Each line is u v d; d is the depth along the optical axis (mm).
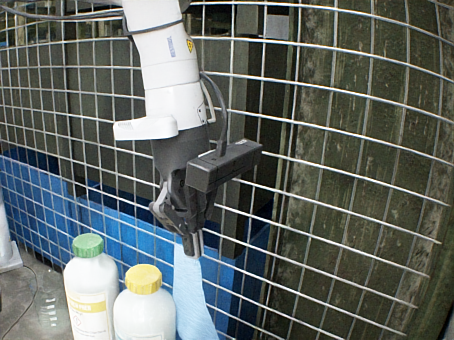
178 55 401
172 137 429
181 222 468
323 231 986
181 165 439
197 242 501
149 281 494
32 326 720
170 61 401
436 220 760
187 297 550
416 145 743
